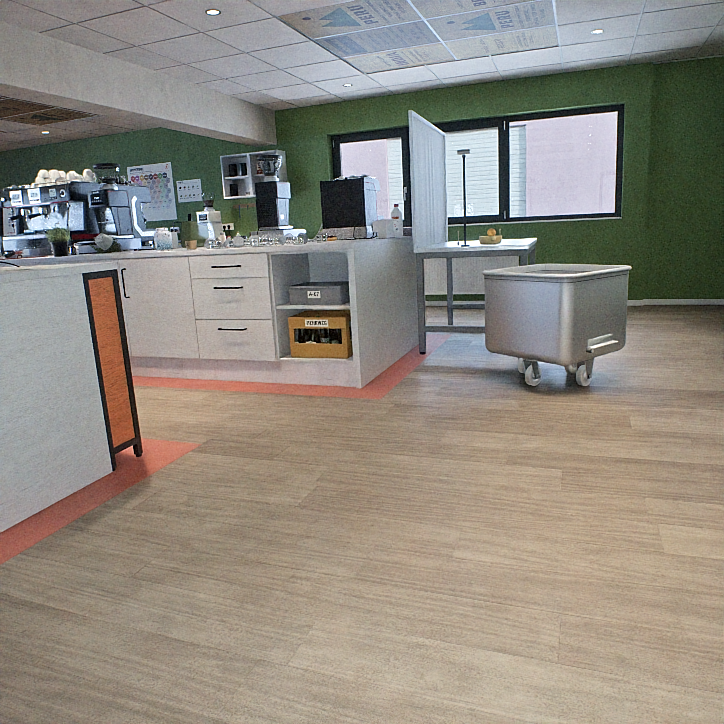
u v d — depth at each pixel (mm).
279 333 3842
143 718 1215
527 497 2115
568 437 2670
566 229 6489
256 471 2478
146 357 4256
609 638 1378
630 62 5828
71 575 1762
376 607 1546
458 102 6587
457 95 6573
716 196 5980
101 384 2476
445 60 5520
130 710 1238
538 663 1314
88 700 1269
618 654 1325
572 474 2283
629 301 6415
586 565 1678
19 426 2107
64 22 3963
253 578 1706
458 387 3581
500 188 6755
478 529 1913
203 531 1994
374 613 1522
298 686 1286
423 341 4514
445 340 5037
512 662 1322
